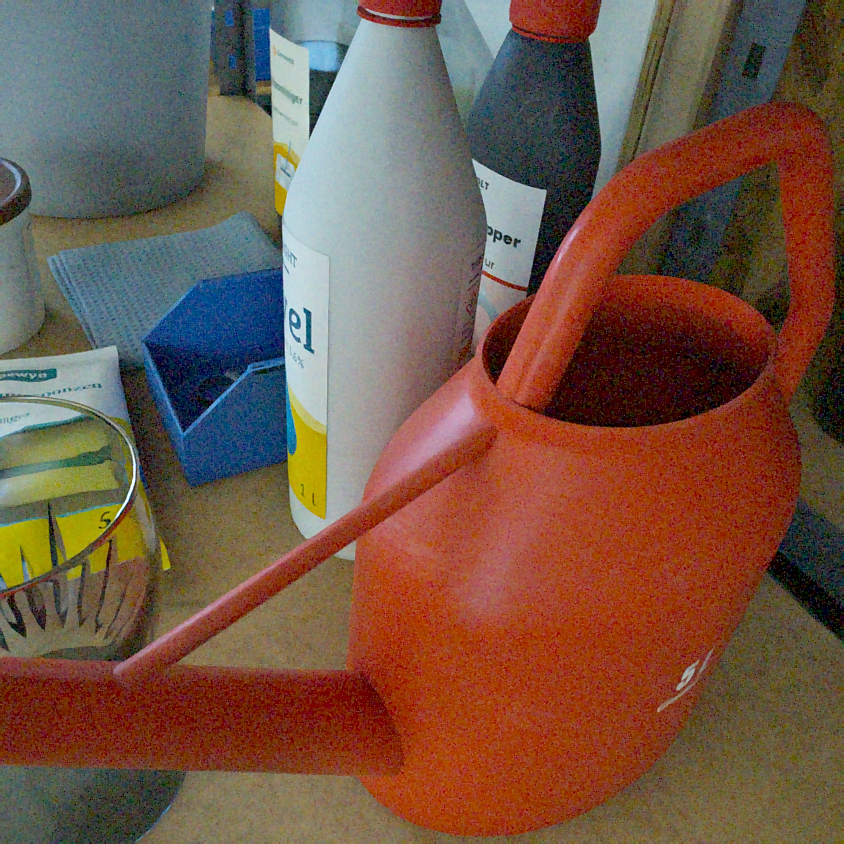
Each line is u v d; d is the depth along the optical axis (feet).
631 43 1.570
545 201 1.404
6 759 0.578
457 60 2.094
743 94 1.405
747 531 0.875
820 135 0.835
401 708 0.929
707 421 0.796
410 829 1.074
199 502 1.501
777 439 0.924
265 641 1.280
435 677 0.863
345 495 1.316
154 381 1.619
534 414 0.769
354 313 1.094
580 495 0.781
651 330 1.126
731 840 1.105
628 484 0.788
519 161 1.383
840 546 1.477
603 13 1.614
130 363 1.784
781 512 0.928
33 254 1.790
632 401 1.274
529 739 0.914
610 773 1.047
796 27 1.290
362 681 0.954
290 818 1.070
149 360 1.622
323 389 1.196
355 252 1.039
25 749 0.580
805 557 1.554
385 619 0.867
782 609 1.437
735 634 1.383
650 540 0.803
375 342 1.120
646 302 1.041
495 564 0.788
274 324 1.804
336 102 1.016
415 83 0.982
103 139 2.179
